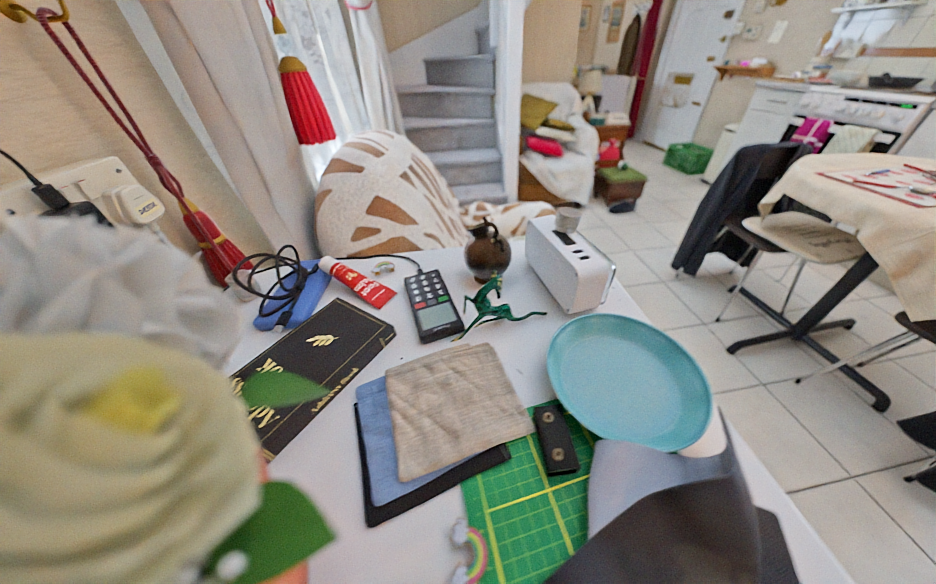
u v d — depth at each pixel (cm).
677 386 26.2
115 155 36.6
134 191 33.3
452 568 17.9
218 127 43.0
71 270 9.1
